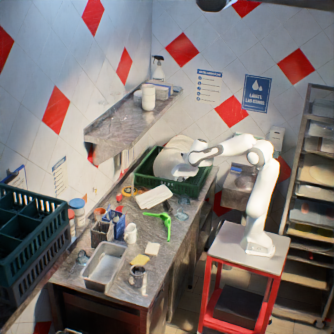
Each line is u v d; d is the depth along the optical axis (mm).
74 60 2283
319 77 3026
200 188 3223
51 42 2038
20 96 1896
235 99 3313
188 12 3121
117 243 2671
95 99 2619
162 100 3103
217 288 3268
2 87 1763
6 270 1334
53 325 2643
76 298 2513
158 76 3277
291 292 3555
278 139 3242
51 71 2094
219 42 3150
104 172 2971
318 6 1023
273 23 2961
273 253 2706
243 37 3076
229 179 3423
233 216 3805
